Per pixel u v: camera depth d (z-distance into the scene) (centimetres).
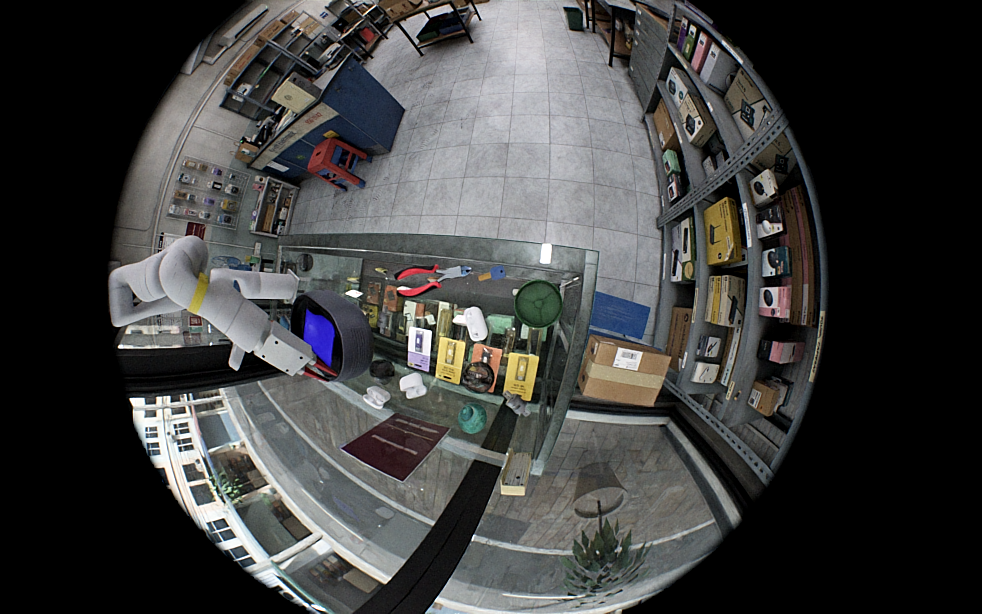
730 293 42.0
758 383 18.9
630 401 55.4
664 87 56.1
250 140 137.0
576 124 120.3
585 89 115.7
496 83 142.1
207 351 46.1
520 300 39.0
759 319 23.7
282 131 112.9
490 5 149.3
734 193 46.3
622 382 57.2
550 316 37.1
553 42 121.8
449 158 153.0
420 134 164.5
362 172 186.1
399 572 14.4
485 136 143.7
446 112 157.0
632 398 55.3
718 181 39.0
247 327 20.7
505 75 139.4
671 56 34.3
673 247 88.1
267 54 84.9
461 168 149.1
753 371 22.6
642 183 105.4
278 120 121.4
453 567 18.1
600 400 101.2
